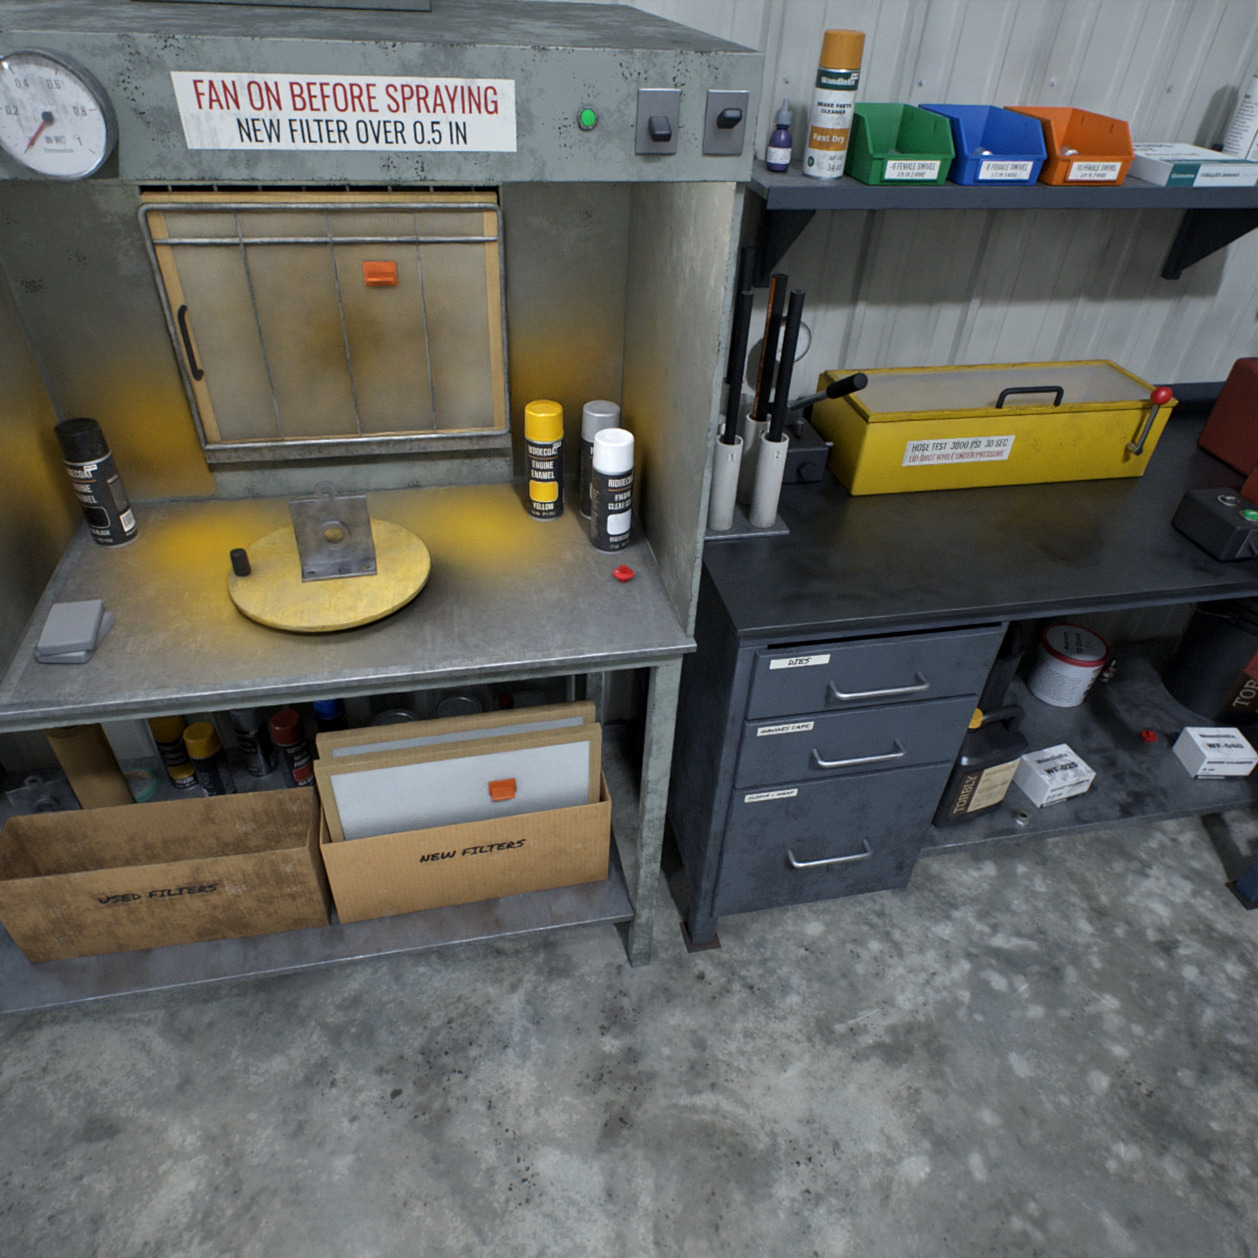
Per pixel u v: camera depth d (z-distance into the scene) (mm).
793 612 1385
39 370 1383
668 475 1336
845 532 1581
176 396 1453
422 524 1539
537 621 1338
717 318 1042
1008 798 2039
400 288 1401
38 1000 1584
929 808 1755
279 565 1361
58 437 1327
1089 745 2189
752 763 1560
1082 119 1578
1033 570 1510
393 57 802
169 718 1872
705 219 1052
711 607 1573
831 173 1437
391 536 1439
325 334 1420
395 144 843
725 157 911
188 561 1421
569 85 843
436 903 1758
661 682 1384
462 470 1640
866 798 1692
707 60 854
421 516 1560
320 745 1561
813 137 1416
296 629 1253
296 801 1704
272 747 2005
